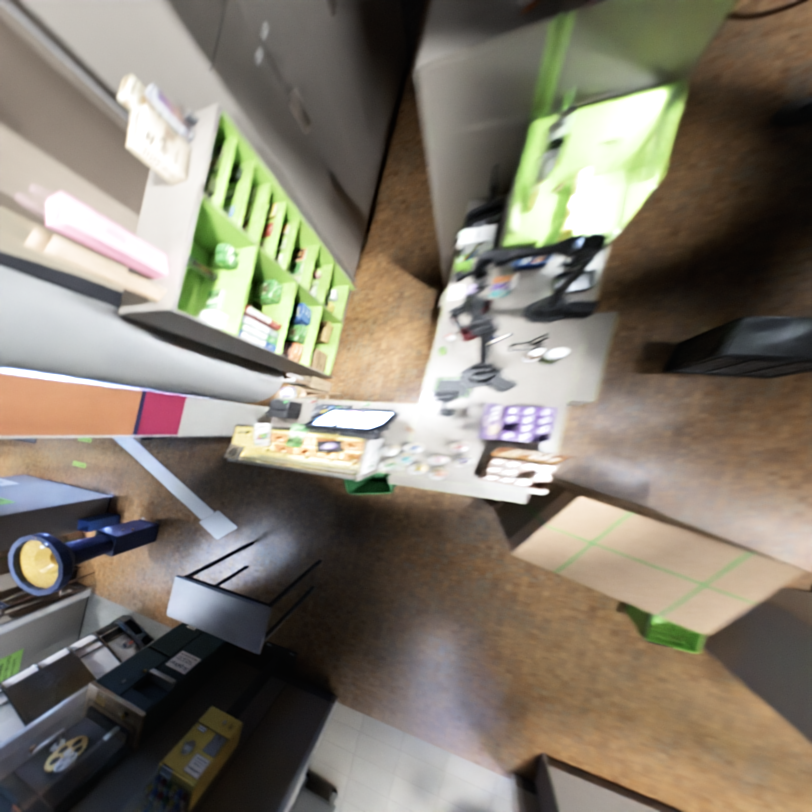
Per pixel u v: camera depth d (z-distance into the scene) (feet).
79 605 11.313
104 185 4.203
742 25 5.809
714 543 3.464
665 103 2.727
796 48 5.518
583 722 5.988
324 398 8.511
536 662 6.330
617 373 6.155
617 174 3.613
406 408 4.409
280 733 6.781
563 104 2.865
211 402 6.062
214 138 3.713
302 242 6.338
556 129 2.769
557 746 6.111
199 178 3.685
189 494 10.079
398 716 7.247
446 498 7.177
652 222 6.110
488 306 3.884
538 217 3.692
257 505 9.086
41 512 9.580
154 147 3.345
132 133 3.289
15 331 3.760
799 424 5.201
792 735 5.001
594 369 4.312
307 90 4.959
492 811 6.438
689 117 6.007
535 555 4.081
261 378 8.117
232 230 4.405
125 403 4.554
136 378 5.627
